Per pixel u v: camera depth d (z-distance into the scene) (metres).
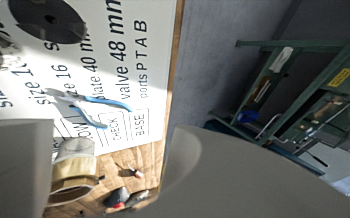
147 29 0.180
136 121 0.282
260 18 1.219
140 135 0.318
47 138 0.055
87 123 0.231
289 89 1.421
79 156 0.195
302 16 1.222
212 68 1.348
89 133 0.246
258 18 1.209
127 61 0.195
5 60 0.108
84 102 0.198
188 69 1.215
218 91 1.655
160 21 0.181
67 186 0.155
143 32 0.180
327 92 0.922
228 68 1.462
